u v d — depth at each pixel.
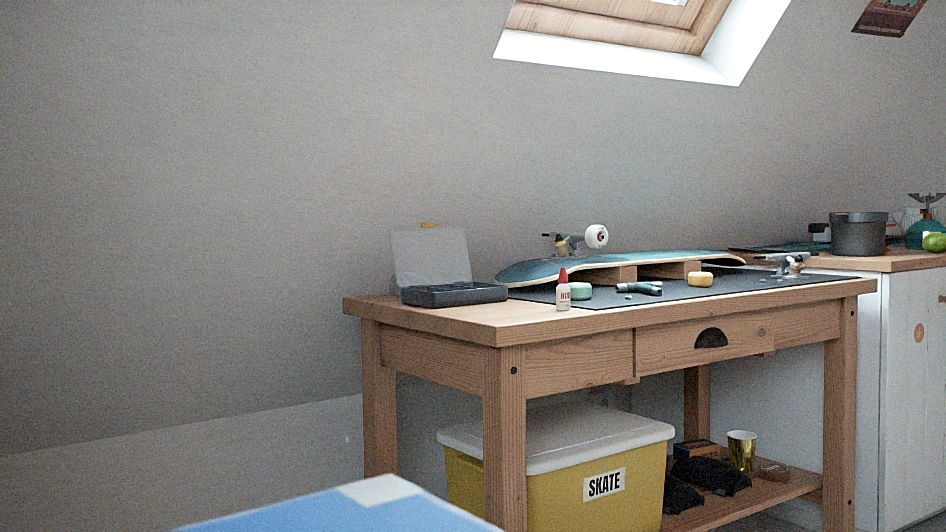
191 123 1.382
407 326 1.540
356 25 1.412
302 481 2.085
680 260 1.987
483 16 1.533
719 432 2.492
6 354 1.518
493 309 1.521
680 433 2.615
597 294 1.709
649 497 1.733
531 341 1.361
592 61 1.813
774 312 1.846
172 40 1.270
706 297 1.665
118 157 1.359
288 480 2.062
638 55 1.975
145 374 1.728
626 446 1.655
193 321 1.693
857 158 2.668
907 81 2.489
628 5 1.959
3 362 1.527
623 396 2.782
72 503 1.768
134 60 1.262
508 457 1.385
